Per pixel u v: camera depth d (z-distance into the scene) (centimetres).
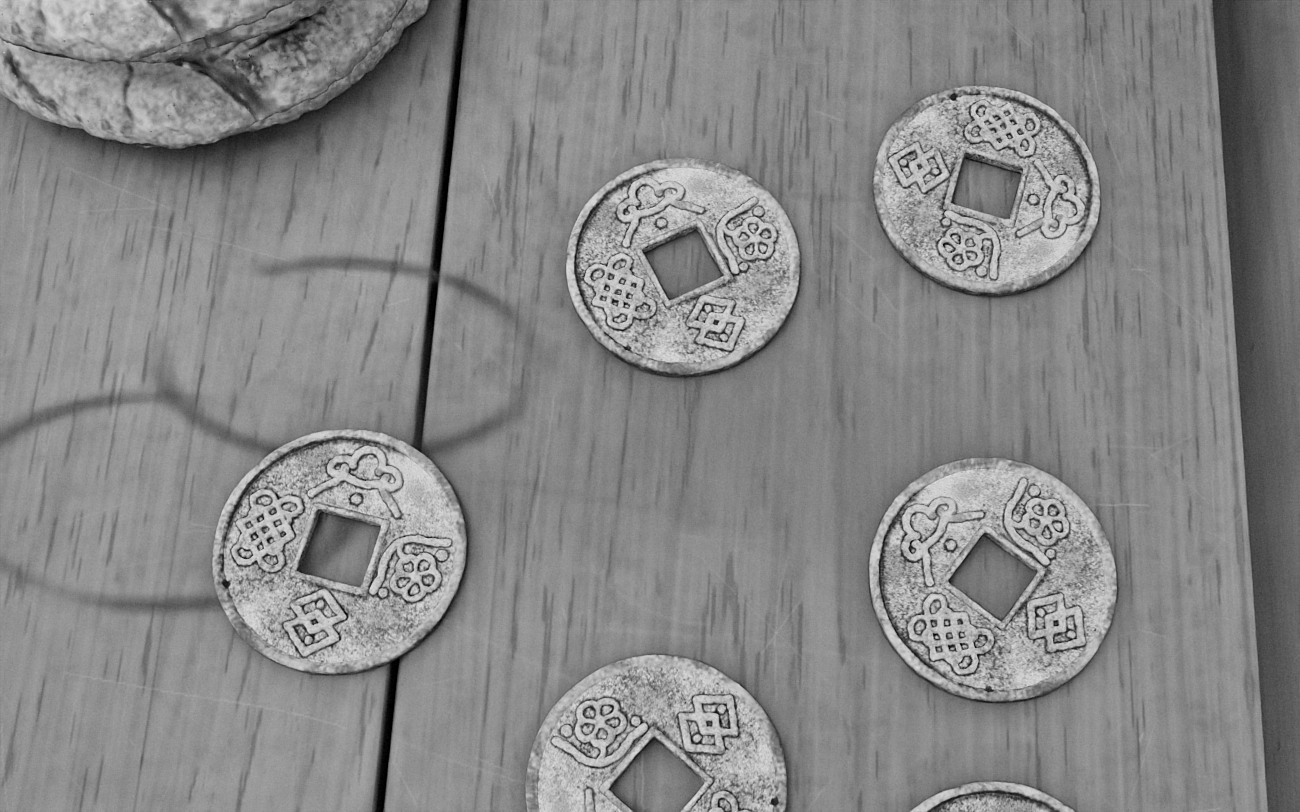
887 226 37.0
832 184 37.7
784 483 35.3
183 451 35.0
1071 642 34.1
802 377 36.1
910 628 34.0
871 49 38.9
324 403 35.5
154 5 32.4
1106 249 37.5
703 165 37.4
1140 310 37.0
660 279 36.8
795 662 34.1
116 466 34.8
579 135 37.9
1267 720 41.8
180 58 35.7
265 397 35.5
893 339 36.5
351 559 34.4
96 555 34.2
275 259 36.6
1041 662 34.0
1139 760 33.7
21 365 35.5
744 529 35.0
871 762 33.5
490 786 33.0
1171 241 37.6
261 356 35.8
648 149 37.8
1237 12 46.9
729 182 37.3
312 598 33.7
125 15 32.1
